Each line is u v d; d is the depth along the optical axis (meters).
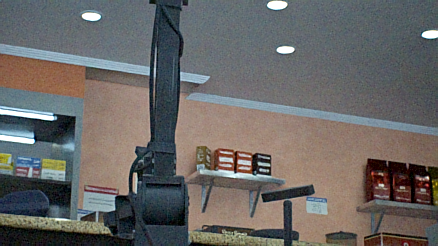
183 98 5.993
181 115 5.956
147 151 1.554
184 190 1.579
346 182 6.284
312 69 5.589
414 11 4.800
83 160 5.628
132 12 4.852
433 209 6.198
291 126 6.240
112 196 5.635
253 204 5.917
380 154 6.448
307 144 6.249
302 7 4.770
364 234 6.227
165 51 1.568
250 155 5.907
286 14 4.853
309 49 5.296
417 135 6.609
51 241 2.870
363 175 6.350
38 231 2.863
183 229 1.520
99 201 5.595
